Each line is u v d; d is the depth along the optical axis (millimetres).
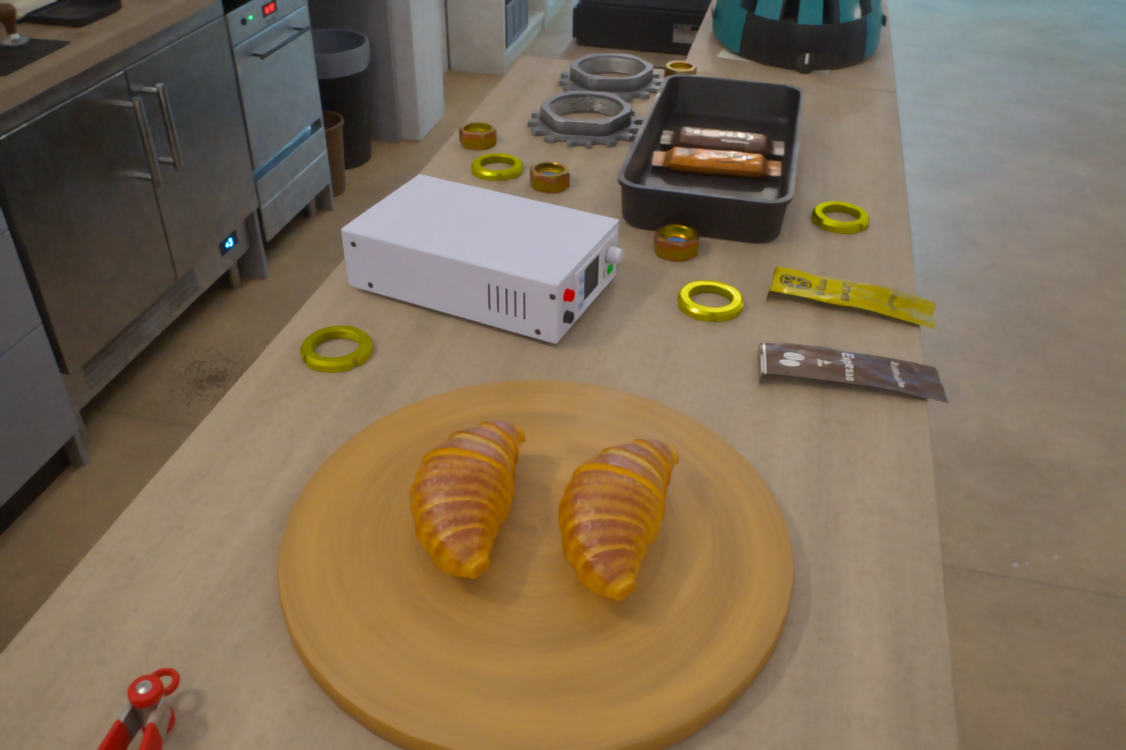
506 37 4652
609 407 640
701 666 474
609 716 451
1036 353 2790
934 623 517
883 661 497
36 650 495
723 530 550
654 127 1007
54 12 2244
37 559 2098
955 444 2454
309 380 687
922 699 479
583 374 697
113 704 470
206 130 2574
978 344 2824
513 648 482
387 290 766
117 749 434
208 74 2542
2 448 2037
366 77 3630
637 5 2234
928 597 532
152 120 2346
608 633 490
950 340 2839
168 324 2629
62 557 2104
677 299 781
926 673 491
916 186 3693
